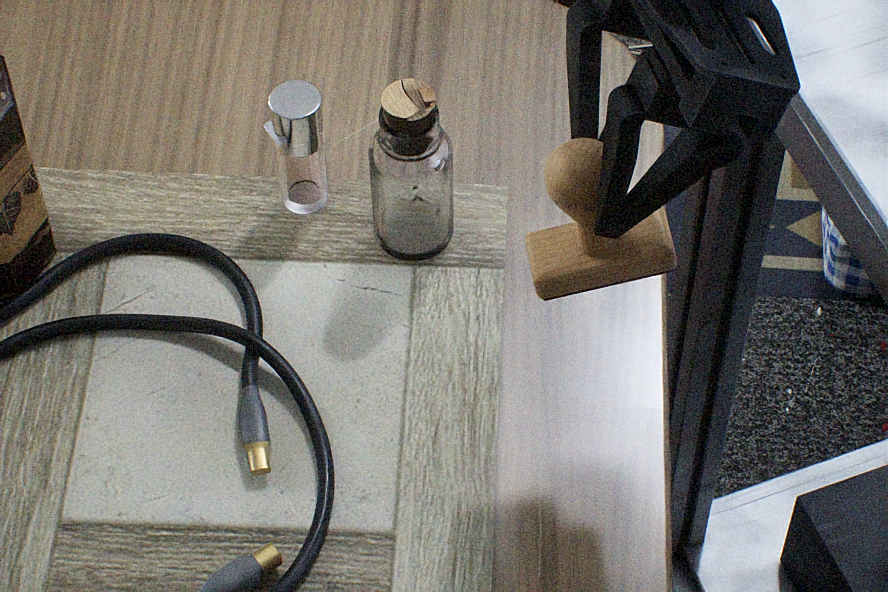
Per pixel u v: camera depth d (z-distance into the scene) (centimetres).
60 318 100.2
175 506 94.0
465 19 112.1
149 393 97.6
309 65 110.1
